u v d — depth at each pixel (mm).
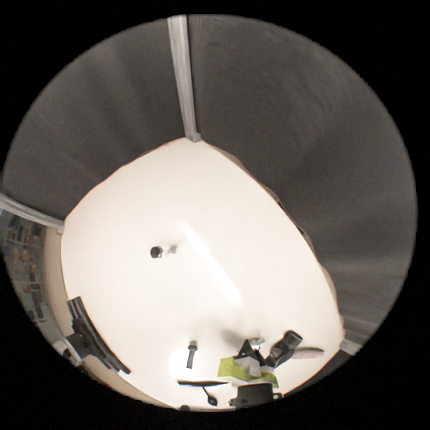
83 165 163
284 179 175
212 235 188
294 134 93
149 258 168
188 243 182
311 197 125
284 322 94
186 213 207
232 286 146
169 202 219
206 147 313
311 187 118
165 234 189
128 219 203
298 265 150
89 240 174
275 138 126
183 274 157
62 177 120
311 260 150
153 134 268
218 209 210
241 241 181
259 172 217
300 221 173
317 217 128
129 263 160
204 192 228
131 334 78
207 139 305
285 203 197
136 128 213
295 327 78
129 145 245
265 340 78
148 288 141
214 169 260
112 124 144
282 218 198
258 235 185
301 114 60
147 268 159
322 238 133
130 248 174
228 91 114
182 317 118
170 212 209
